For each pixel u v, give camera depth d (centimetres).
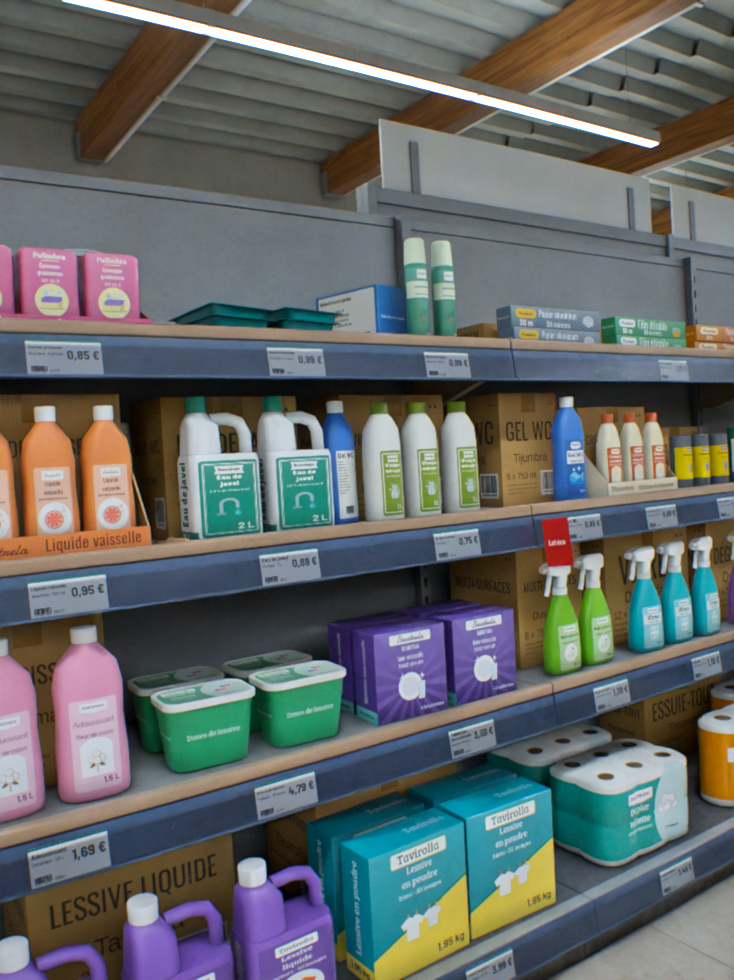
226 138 676.4
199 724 146.0
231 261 194.2
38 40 504.5
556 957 169.8
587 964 179.6
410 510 180.2
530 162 267.5
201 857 158.6
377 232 217.2
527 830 174.4
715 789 220.5
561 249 255.4
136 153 643.6
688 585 239.3
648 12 446.6
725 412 302.8
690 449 229.0
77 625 145.8
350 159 696.7
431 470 179.7
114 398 148.6
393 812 170.7
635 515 206.2
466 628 178.4
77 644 135.9
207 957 135.7
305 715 157.7
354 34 522.0
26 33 499.7
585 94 638.9
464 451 184.2
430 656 173.0
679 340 233.2
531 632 205.6
